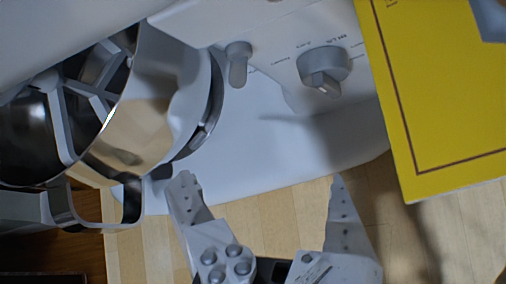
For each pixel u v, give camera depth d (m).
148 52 0.388
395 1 0.250
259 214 0.552
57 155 0.531
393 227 0.486
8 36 0.280
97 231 0.442
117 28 0.300
